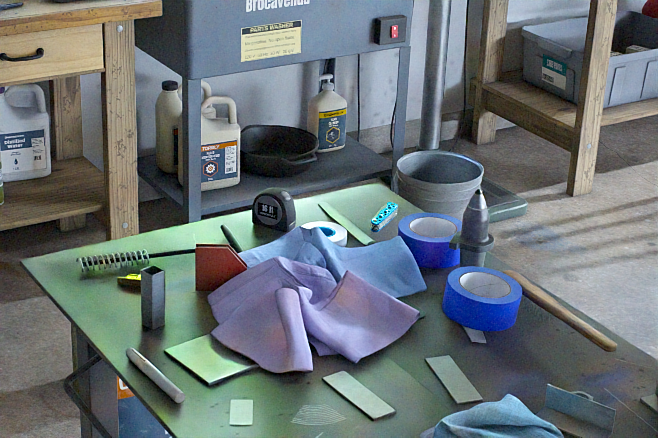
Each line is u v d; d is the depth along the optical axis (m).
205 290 2.062
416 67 4.844
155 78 4.272
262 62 3.845
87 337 1.923
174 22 3.731
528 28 4.924
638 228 4.401
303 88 4.605
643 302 3.927
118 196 3.777
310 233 2.192
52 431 3.195
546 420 1.768
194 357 1.873
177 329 1.952
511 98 4.791
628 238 4.327
